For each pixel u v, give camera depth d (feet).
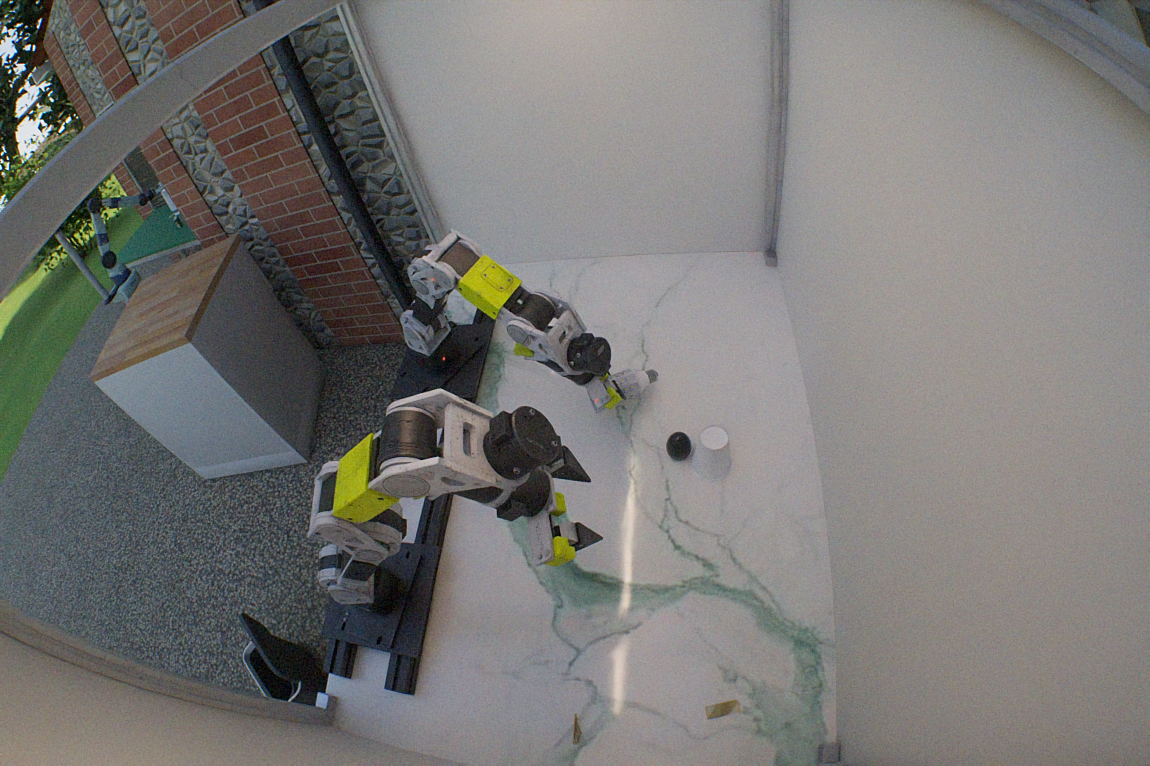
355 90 4.909
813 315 2.890
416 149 3.574
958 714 0.925
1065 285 0.690
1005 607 0.850
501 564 2.825
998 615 0.873
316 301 7.889
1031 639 0.708
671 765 1.979
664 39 2.732
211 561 6.462
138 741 0.675
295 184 5.983
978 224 1.025
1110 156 0.467
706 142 3.308
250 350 6.348
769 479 2.836
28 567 6.841
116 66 4.095
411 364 3.673
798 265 3.170
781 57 2.621
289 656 4.818
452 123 3.381
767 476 2.850
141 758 0.590
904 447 1.615
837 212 2.251
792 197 3.128
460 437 1.487
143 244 9.078
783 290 3.699
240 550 6.524
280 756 1.187
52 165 0.229
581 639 2.483
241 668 5.326
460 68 3.018
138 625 5.818
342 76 4.752
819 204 2.539
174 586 6.241
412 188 3.768
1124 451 0.510
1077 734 0.433
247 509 6.975
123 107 0.289
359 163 5.744
